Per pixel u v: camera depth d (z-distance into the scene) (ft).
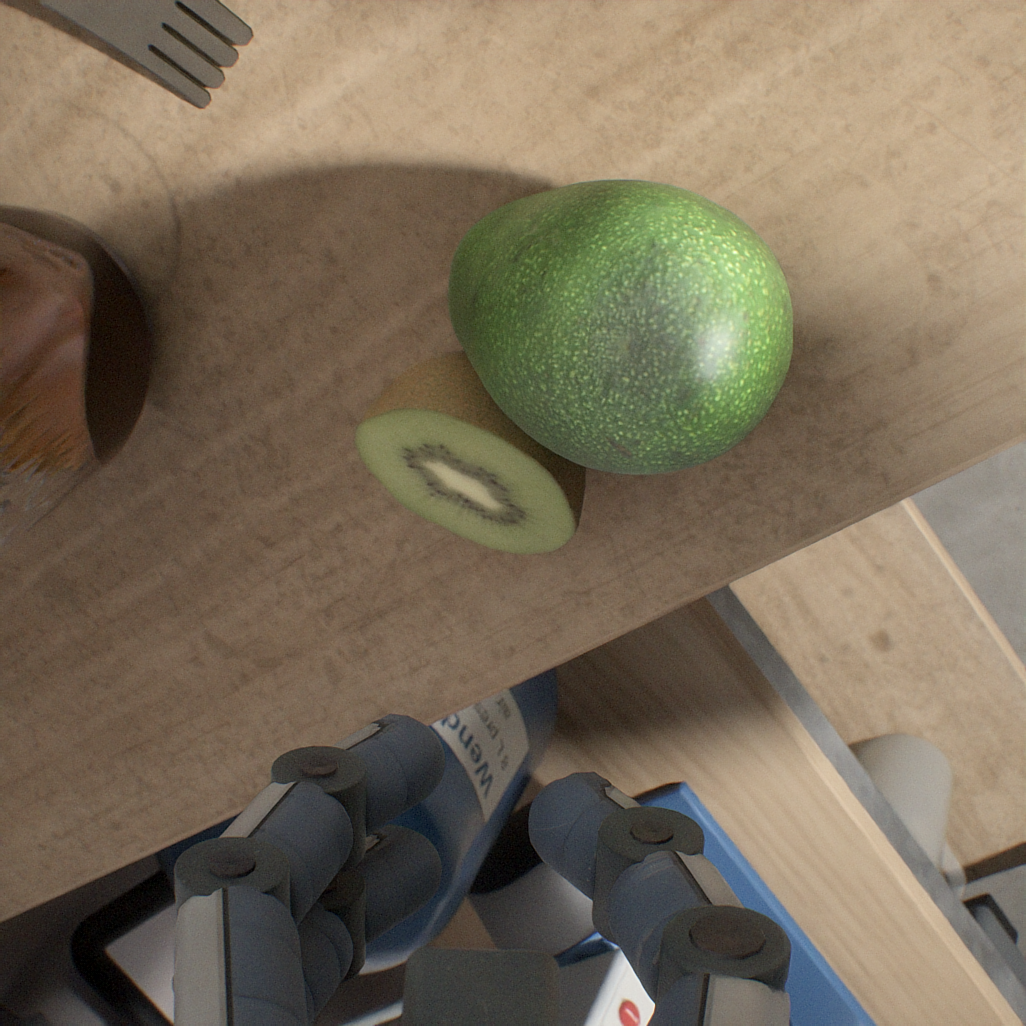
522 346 1.204
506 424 1.355
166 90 1.469
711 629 3.640
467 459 1.388
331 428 1.593
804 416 1.412
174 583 1.770
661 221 1.181
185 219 1.531
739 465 1.458
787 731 3.706
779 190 1.319
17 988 3.655
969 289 1.303
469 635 1.662
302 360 1.565
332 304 1.522
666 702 3.783
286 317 1.547
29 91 1.520
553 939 3.608
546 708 3.482
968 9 1.194
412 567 1.644
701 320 1.150
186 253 1.550
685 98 1.308
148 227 1.550
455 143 1.398
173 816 1.966
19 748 2.008
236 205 1.504
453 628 1.665
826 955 4.006
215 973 0.654
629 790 3.955
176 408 1.648
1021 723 4.812
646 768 3.902
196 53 1.431
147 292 1.589
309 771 0.803
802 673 4.997
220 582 1.745
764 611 4.933
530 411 1.226
